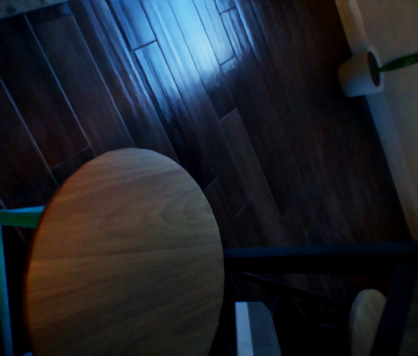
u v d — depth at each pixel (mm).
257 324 80
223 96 1373
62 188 435
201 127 1265
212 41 1375
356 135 2186
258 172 1455
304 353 1223
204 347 546
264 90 1570
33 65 887
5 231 791
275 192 1517
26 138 851
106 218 468
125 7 1110
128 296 475
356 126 2206
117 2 1092
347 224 1932
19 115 847
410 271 517
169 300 519
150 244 511
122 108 1049
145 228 508
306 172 1715
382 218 2279
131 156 505
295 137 1692
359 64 1994
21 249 808
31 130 861
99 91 1004
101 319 444
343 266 618
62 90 930
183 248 550
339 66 2123
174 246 539
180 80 1228
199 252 569
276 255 716
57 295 410
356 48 2306
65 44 954
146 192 516
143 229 506
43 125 883
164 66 1186
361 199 2102
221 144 1325
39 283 398
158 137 1126
